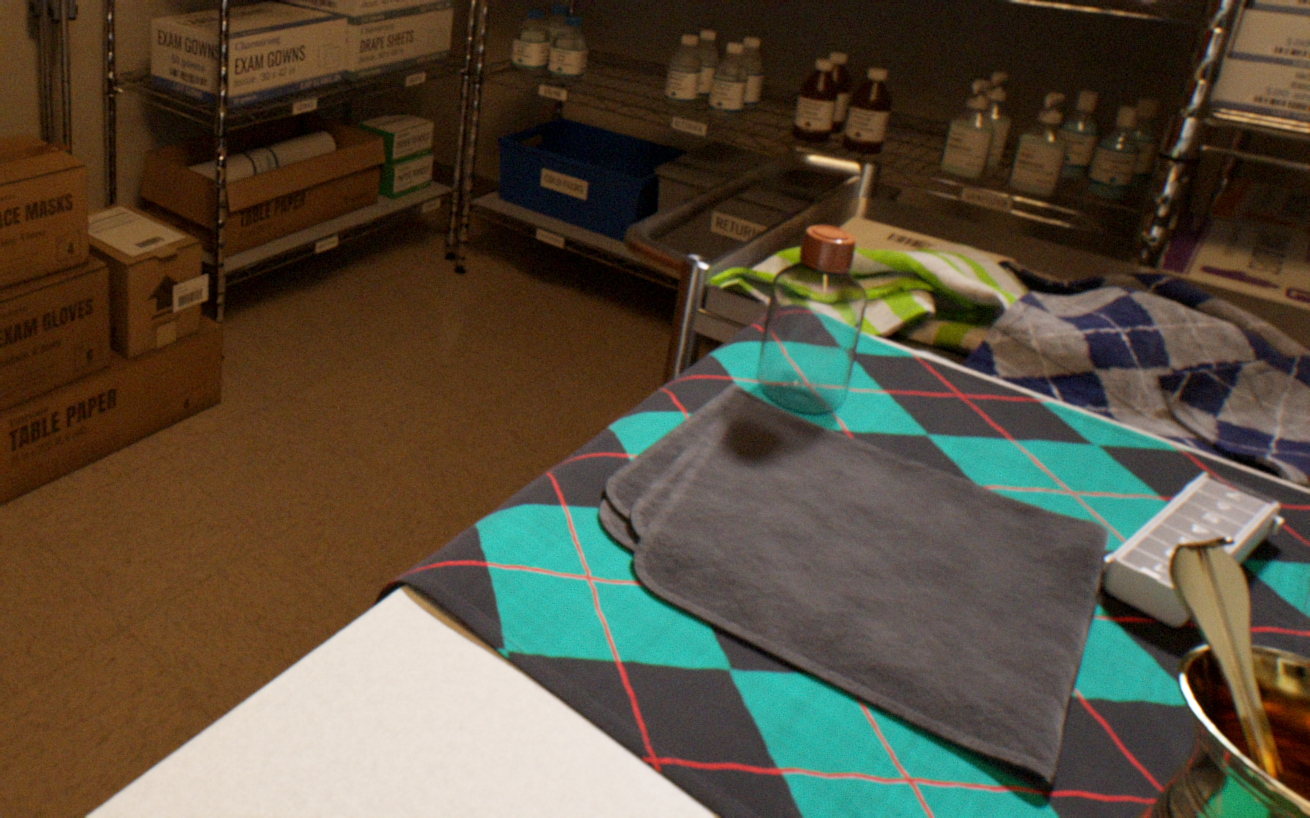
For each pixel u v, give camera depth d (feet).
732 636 1.462
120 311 6.475
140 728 4.619
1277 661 1.144
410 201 8.969
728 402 1.999
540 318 8.437
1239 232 3.773
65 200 5.994
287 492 6.230
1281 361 2.352
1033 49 6.991
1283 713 1.137
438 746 1.285
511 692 1.366
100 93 8.296
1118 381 2.373
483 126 10.623
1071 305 2.590
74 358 6.206
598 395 7.338
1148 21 6.515
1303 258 3.557
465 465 6.522
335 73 8.064
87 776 4.386
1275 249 3.628
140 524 5.927
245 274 9.118
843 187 3.593
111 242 6.625
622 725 1.315
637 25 9.143
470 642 1.446
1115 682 1.397
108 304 6.295
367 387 7.378
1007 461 1.875
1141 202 6.694
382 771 1.250
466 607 1.489
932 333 2.669
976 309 2.685
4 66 7.649
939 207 7.583
